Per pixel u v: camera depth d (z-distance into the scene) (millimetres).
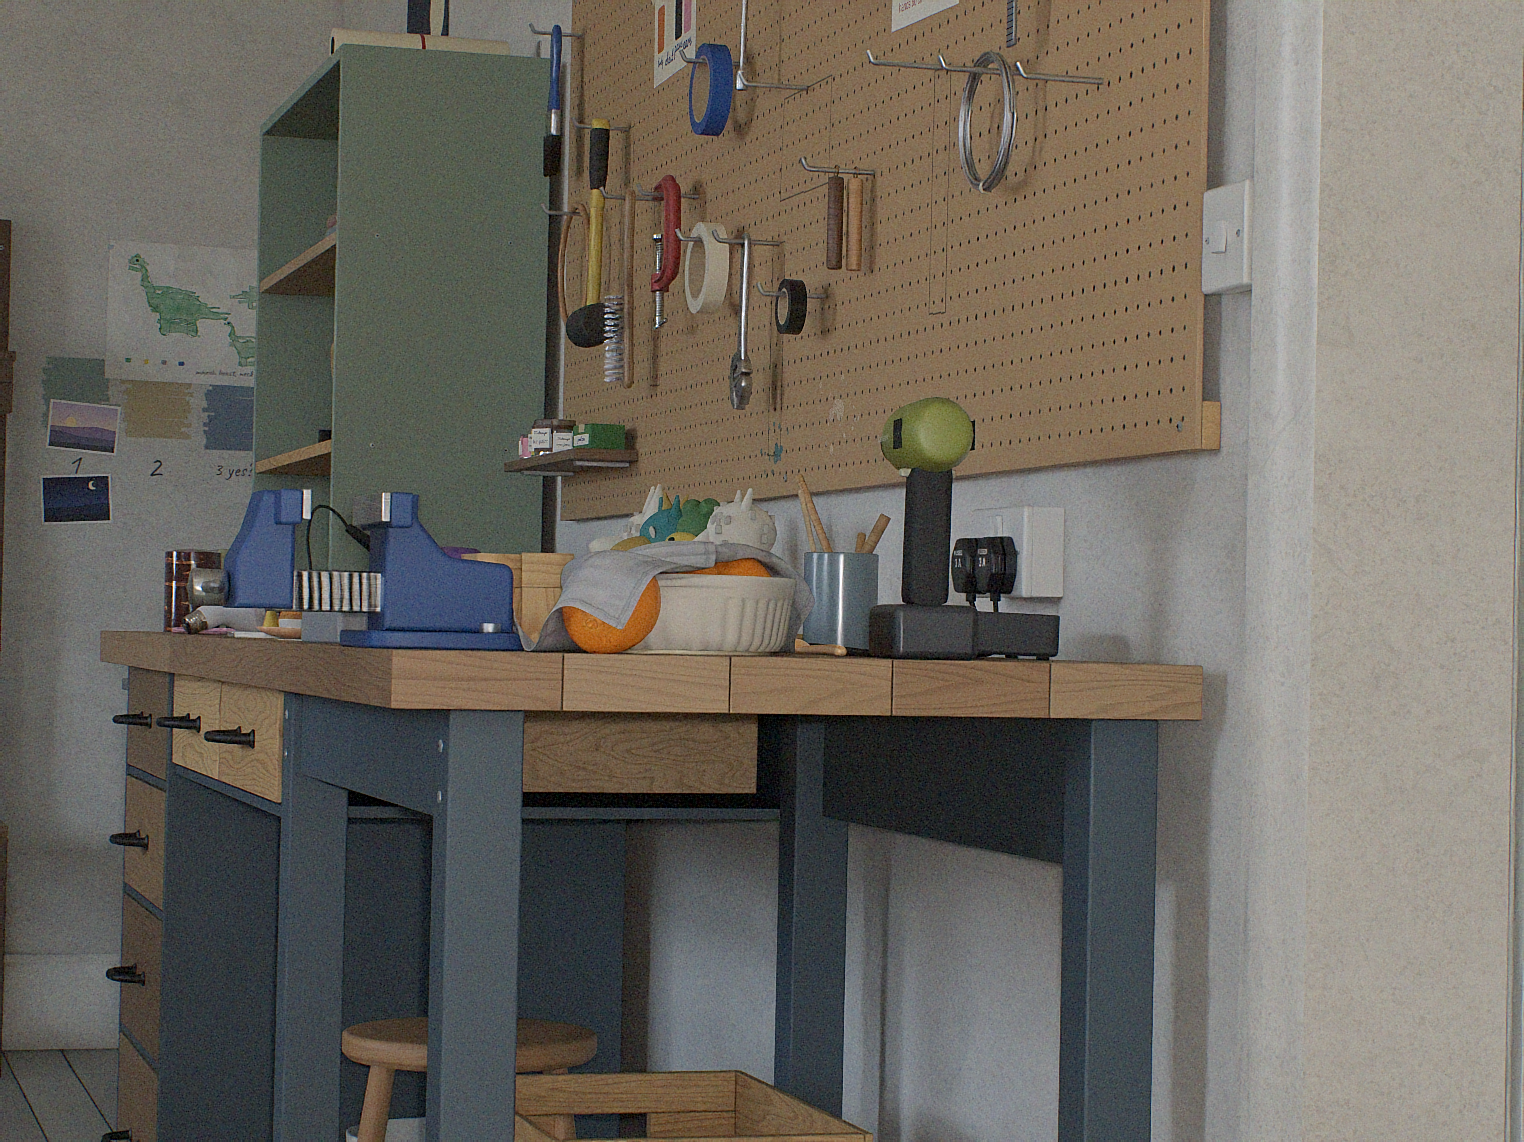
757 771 3752
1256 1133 2613
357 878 4380
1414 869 2594
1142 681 2715
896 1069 3524
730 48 4164
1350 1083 2577
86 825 7093
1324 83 2580
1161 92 2849
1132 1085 2730
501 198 5119
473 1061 2574
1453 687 2606
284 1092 3351
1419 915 2595
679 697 2604
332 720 3174
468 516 5099
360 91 5059
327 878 3366
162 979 4308
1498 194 2622
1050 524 3098
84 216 7106
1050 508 3098
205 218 7179
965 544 3171
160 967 4332
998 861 3247
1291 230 2609
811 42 3833
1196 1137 2782
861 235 3592
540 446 4806
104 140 7120
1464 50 2615
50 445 7079
